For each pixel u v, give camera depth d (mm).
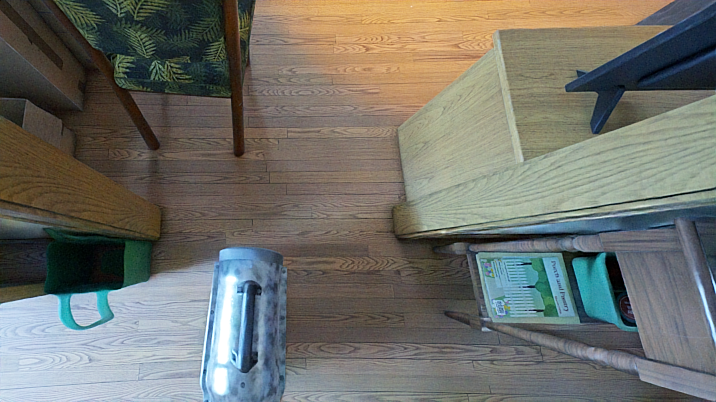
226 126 1405
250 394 830
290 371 1185
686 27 588
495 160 891
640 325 660
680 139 486
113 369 1173
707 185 459
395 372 1195
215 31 693
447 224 984
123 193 908
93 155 1357
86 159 1352
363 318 1234
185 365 1180
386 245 1301
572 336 1243
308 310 1234
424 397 1180
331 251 1289
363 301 1248
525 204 728
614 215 608
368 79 1476
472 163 974
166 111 1413
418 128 1257
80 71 1390
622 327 978
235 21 669
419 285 1268
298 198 1337
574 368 1219
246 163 1367
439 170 1127
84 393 1155
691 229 566
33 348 1184
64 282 1078
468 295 1265
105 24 698
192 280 1248
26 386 1157
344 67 1488
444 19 1555
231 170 1358
